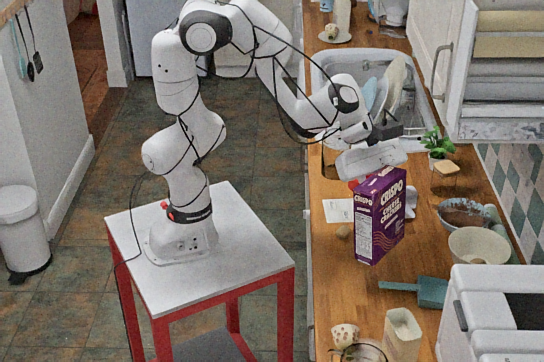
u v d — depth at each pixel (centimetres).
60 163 343.6
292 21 454.0
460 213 191.5
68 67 354.7
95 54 529.3
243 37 147.6
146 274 173.6
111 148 404.3
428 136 212.3
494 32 127.6
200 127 162.6
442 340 142.1
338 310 162.5
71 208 352.1
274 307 287.6
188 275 173.0
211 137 165.7
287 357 198.2
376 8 326.8
